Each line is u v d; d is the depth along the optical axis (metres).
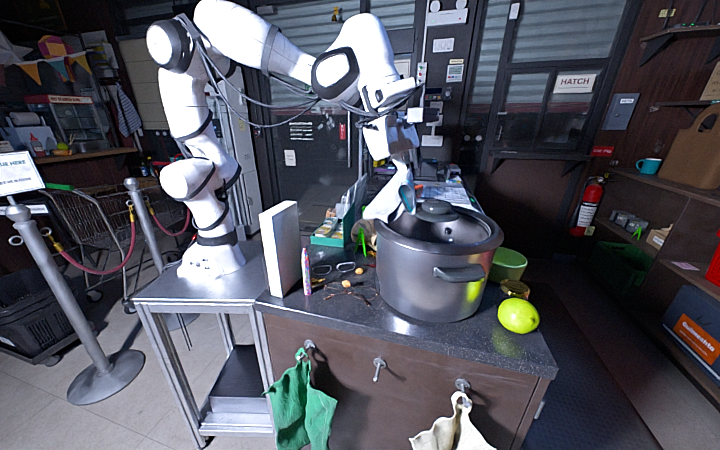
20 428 1.173
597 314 1.793
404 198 0.565
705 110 1.460
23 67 1.971
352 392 0.639
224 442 1.115
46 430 1.164
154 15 2.684
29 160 1.035
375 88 0.494
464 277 0.446
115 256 2.603
